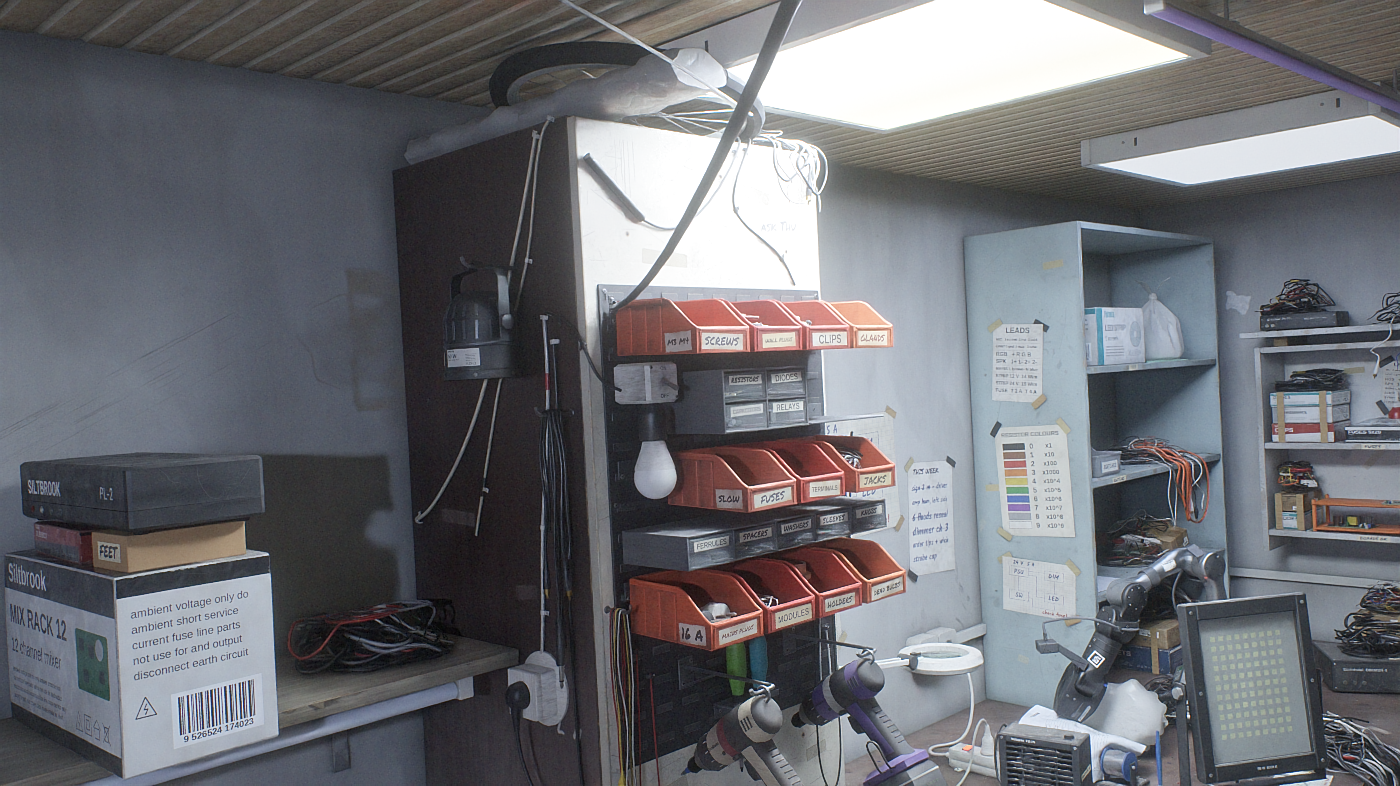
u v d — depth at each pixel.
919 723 2.936
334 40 1.592
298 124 1.771
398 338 1.884
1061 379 2.955
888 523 2.857
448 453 1.798
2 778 1.230
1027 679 3.069
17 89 1.500
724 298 1.731
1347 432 3.375
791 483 1.576
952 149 2.633
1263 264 3.694
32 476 1.407
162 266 1.621
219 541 1.287
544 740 1.653
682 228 0.860
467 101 1.973
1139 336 3.238
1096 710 2.673
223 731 1.270
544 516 1.622
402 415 1.886
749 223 1.784
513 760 1.711
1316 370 3.561
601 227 1.565
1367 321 3.494
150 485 1.213
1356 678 3.066
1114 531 3.414
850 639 2.738
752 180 1.791
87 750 1.267
